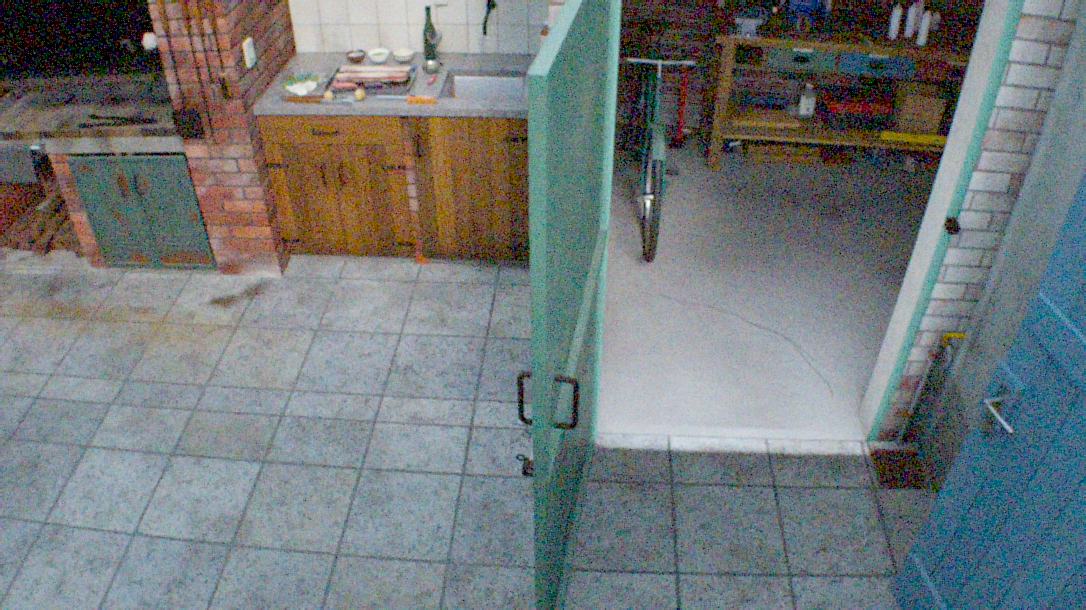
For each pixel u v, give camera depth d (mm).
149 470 3081
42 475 3033
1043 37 2152
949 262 2677
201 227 3879
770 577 2762
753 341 3731
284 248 4089
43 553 2746
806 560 2815
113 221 3886
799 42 4357
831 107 4811
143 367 3538
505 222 3935
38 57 3632
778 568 2791
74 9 3870
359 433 3266
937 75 4469
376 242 4045
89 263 4096
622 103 5326
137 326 3761
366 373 3539
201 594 2664
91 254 4056
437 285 4029
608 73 2262
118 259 4039
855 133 4880
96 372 3505
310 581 2726
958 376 2912
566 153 1632
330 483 3066
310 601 2665
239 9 3344
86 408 3330
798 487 3076
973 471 2187
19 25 3923
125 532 2848
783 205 4656
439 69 3888
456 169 3761
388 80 3739
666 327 3802
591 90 1930
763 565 2802
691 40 5015
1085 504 1743
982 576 2168
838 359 3640
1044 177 2328
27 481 3004
